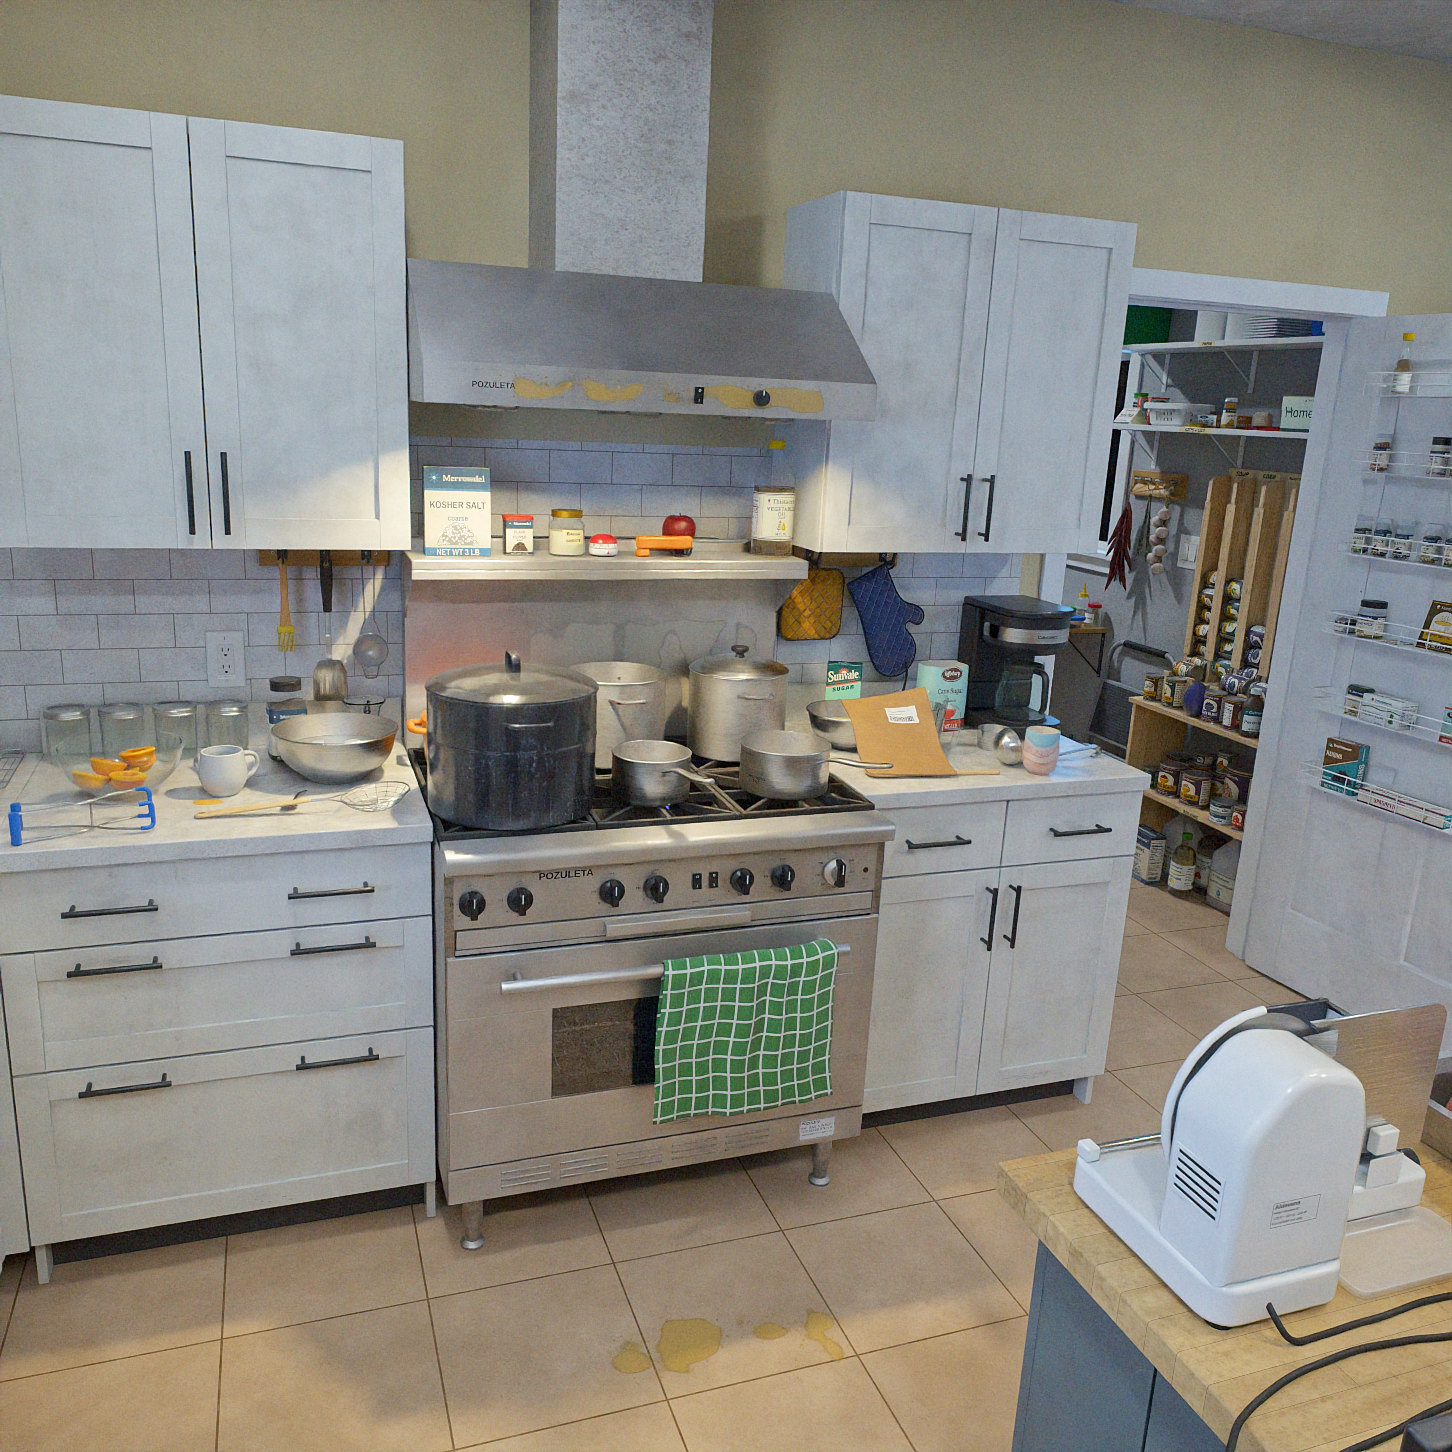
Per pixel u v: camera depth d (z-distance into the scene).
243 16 2.469
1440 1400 1.062
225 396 2.334
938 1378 2.267
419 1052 2.496
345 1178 2.512
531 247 2.726
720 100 2.818
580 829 2.399
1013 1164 1.370
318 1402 2.148
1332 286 3.509
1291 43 3.268
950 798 2.748
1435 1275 1.221
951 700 3.208
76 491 2.298
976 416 2.871
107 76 2.419
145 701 2.733
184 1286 2.408
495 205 2.715
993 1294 2.491
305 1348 2.267
